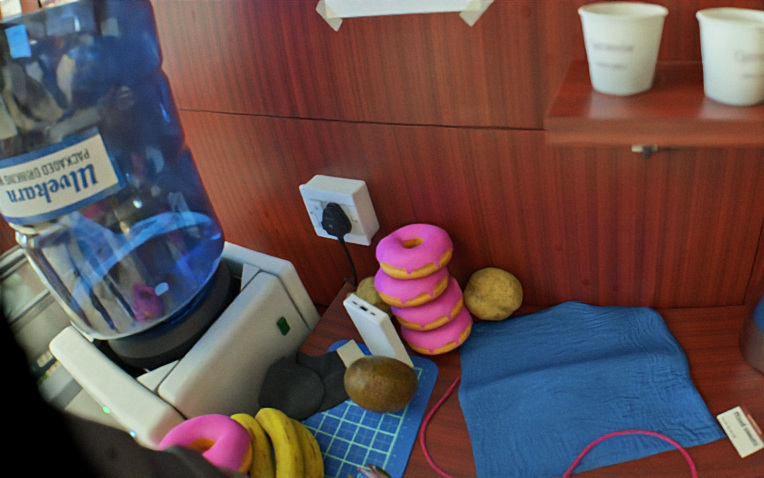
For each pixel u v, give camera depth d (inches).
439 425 13.62
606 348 18.65
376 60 17.12
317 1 16.17
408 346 17.64
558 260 20.63
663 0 16.23
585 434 14.05
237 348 12.27
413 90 17.58
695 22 16.50
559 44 16.86
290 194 19.95
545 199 19.33
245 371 12.27
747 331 17.58
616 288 21.28
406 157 18.75
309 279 22.49
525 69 17.22
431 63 17.16
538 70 17.23
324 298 23.08
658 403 15.66
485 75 17.32
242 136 18.74
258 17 16.36
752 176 18.83
